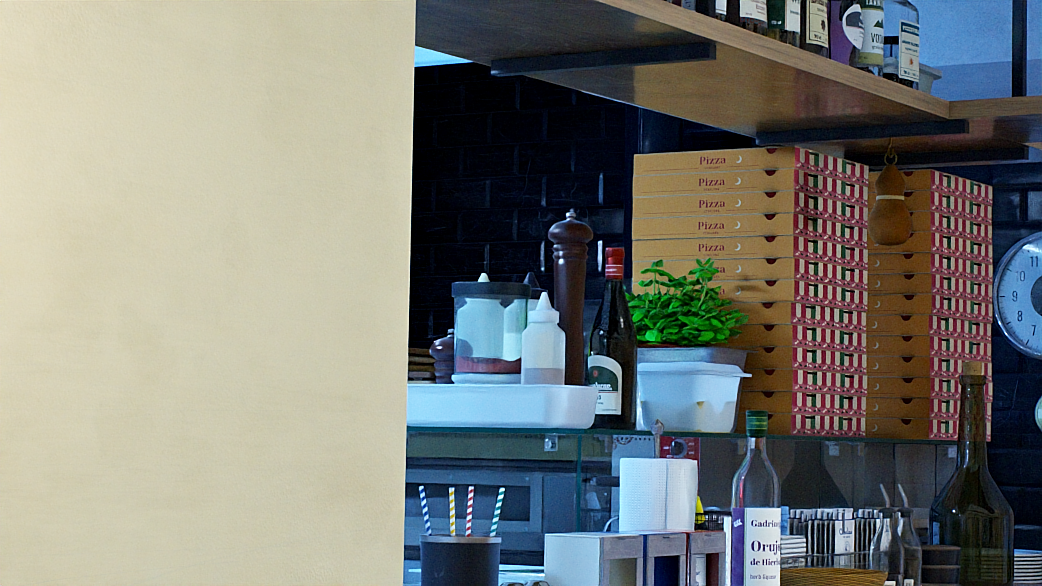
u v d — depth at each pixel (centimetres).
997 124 414.1
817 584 364.4
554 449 360.9
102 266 150.6
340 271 172.1
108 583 150.5
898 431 462.8
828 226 443.5
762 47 347.2
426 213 751.4
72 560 147.8
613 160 716.6
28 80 145.2
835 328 445.5
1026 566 523.7
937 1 542.9
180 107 157.3
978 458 444.9
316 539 169.1
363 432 174.1
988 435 486.6
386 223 177.1
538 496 606.4
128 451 152.4
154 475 154.4
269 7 165.5
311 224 169.2
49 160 146.6
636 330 428.7
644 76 368.2
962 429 446.4
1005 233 650.7
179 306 156.8
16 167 144.2
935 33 542.7
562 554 308.5
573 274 371.4
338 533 171.3
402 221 178.8
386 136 177.3
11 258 143.7
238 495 161.7
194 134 158.4
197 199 158.6
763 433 345.4
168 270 156.0
